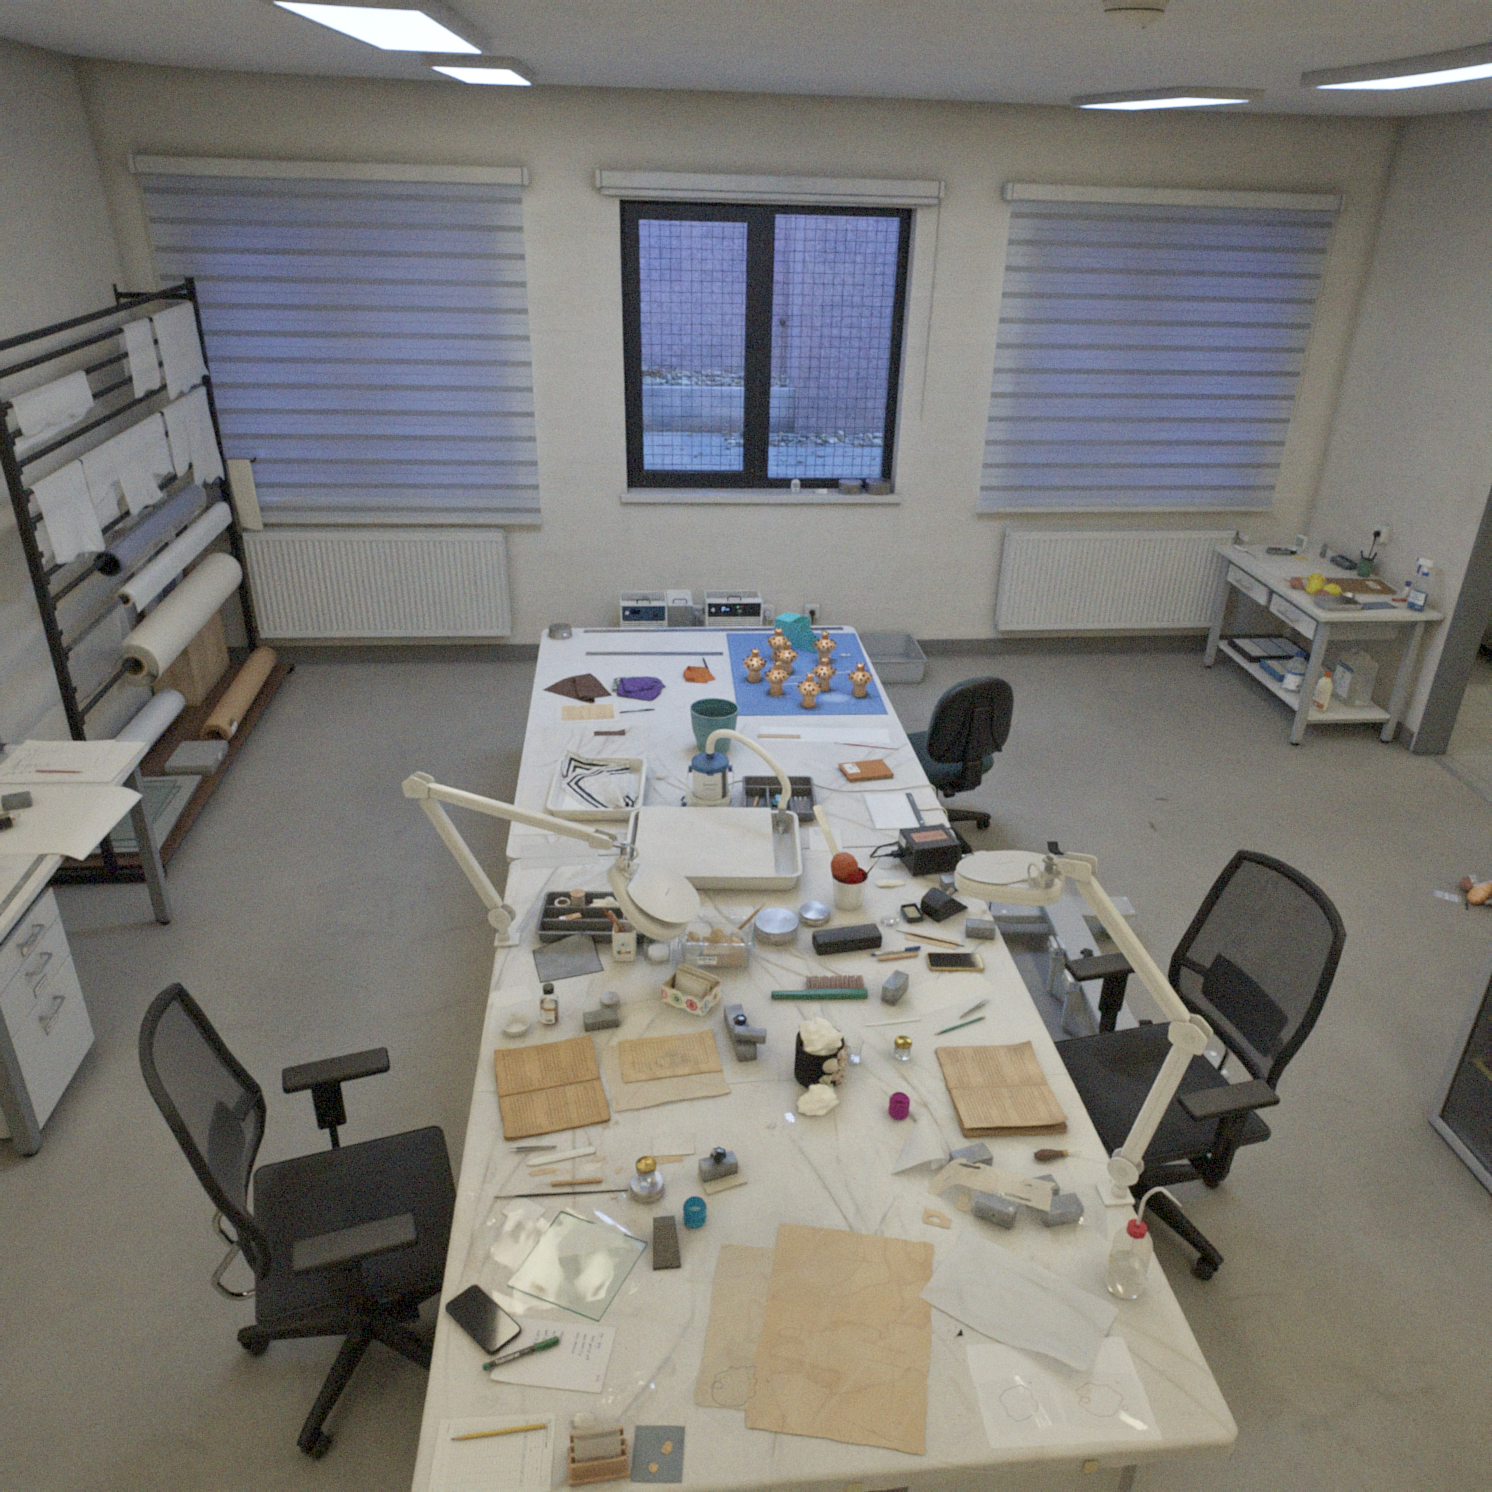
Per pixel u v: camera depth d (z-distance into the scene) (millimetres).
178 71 5606
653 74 4653
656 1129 2720
